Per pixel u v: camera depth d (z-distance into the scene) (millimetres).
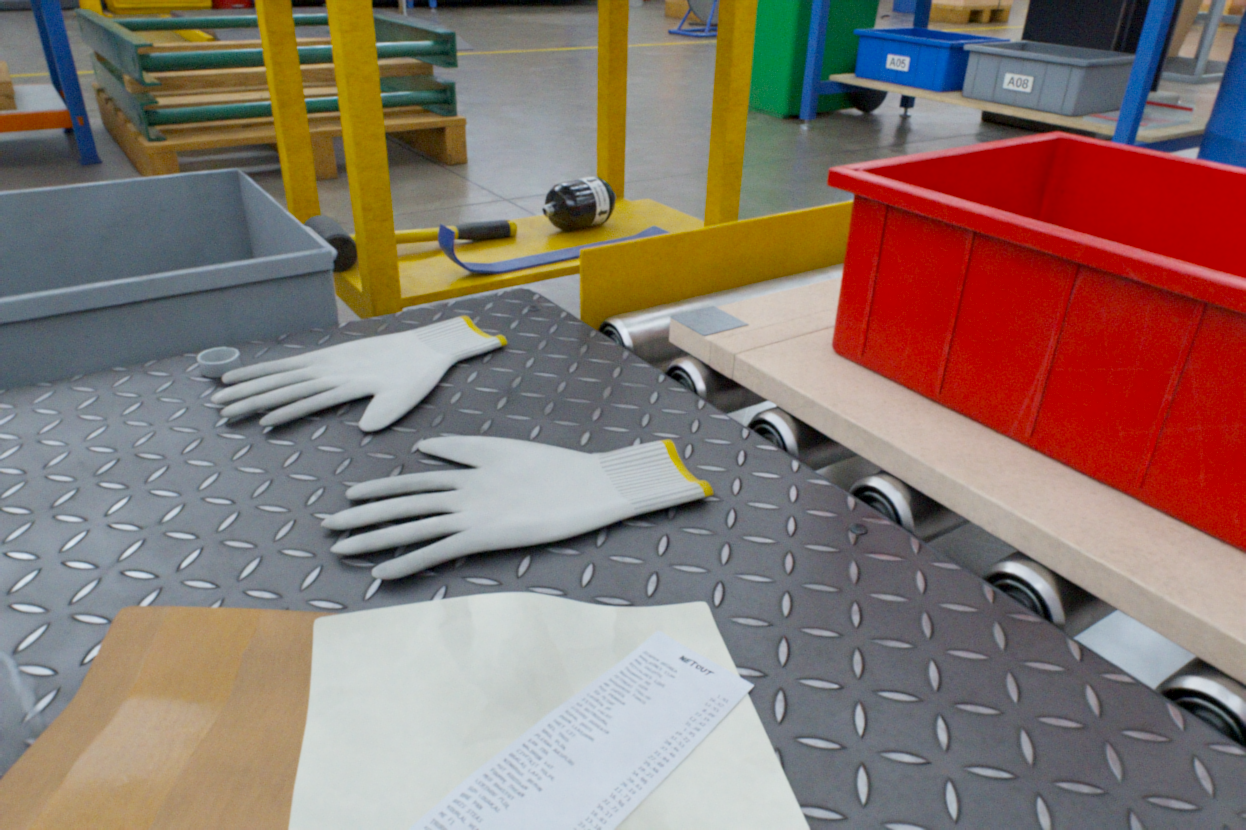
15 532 539
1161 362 519
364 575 513
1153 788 399
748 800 387
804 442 687
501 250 1349
